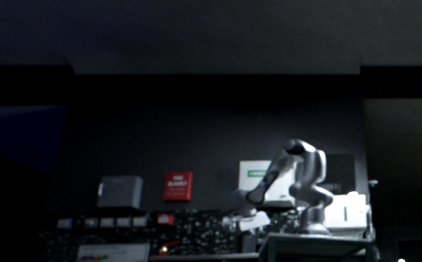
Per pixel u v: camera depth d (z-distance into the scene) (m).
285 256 1.704
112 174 2.534
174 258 1.831
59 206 2.443
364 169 2.638
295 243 1.500
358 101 2.823
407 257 10.428
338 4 2.350
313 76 2.878
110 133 2.635
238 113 2.738
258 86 2.824
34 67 2.784
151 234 2.407
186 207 2.482
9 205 3.466
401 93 2.866
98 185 2.504
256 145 2.659
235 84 2.820
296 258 1.890
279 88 2.827
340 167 2.629
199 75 2.831
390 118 3.133
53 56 2.698
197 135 2.663
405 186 4.773
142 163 2.571
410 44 2.719
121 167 2.554
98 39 2.556
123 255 2.344
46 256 2.329
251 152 2.639
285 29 2.534
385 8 2.395
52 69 2.786
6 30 2.449
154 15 2.378
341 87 2.857
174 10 2.346
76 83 2.756
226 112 2.736
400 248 9.031
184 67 2.812
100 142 2.608
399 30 2.583
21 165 3.614
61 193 2.473
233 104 2.762
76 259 2.332
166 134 2.654
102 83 2.767
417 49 2.773
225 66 2.826
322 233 1.504
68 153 2.569
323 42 2.666
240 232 2.440
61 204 2.448
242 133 2.685
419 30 2.590
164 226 2.429
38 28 2.444
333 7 2.371
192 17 2.405
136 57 2.730
